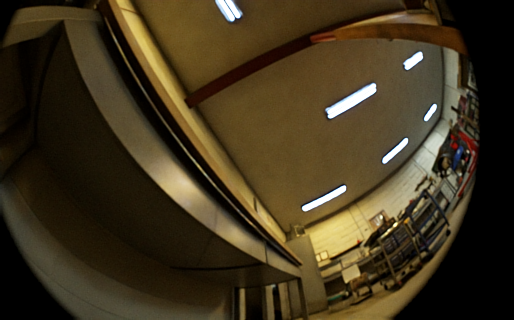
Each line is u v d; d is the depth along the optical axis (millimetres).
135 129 211
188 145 311
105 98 169
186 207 237
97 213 307
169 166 251
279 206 3170
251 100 2134
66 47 108
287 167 2650
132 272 381
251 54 1862
